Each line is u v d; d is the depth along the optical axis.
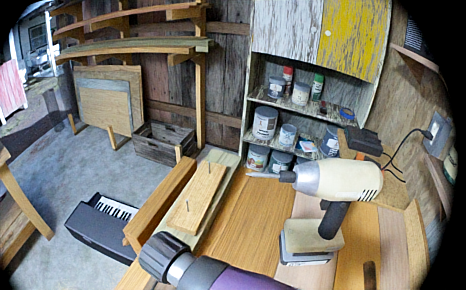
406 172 0.572
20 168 1.790
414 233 0.365
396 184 0.564
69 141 2.209
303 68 1.344
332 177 0.254
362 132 0.714
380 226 0.443
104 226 1.205
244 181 0.581
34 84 4.590
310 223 0.384
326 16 0.849
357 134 0.708
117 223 1.234
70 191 1.620
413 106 0.564
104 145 2.152
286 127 1.464
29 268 0.974
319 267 0.381
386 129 0.831
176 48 1.231
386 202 0.506
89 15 1.733
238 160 0.587
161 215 0.524
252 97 1.350
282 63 1.389
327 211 0.327
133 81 1.860
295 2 0.873
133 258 1.062
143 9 1.143
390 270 0.337
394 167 0.629
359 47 0.863
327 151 1.402
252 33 1.086
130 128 2.148
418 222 0.363
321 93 1.391
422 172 0.458
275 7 0.937
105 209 1.410
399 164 0.642
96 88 2.080
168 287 0.338
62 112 2.851
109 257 1.210
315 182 0.260
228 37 1.465
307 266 0.386
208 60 1.647
